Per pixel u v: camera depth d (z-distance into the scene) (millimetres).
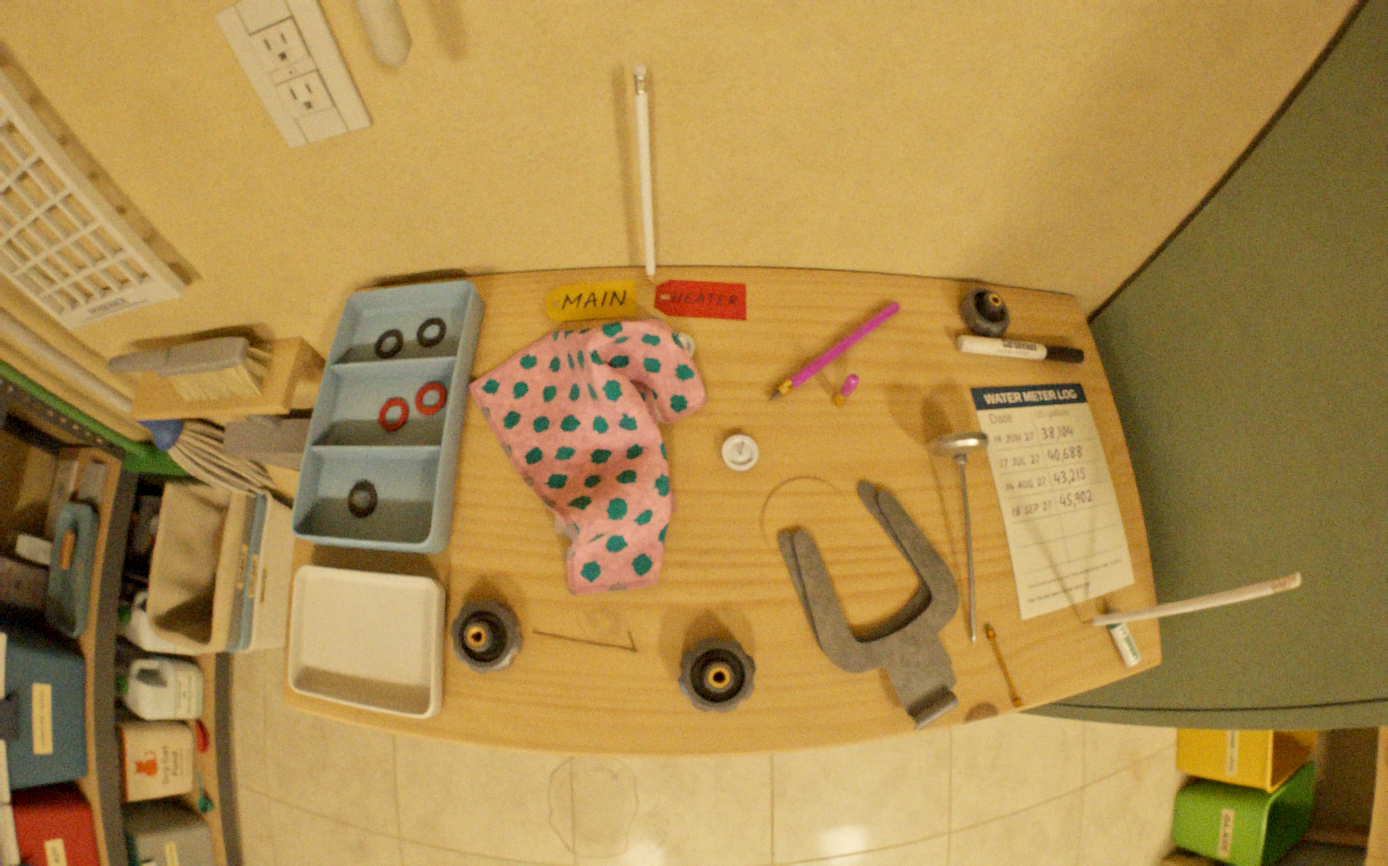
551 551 322
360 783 954
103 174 199
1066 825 916
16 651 349
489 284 398
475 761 1007
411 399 354
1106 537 326
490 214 344
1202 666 268
